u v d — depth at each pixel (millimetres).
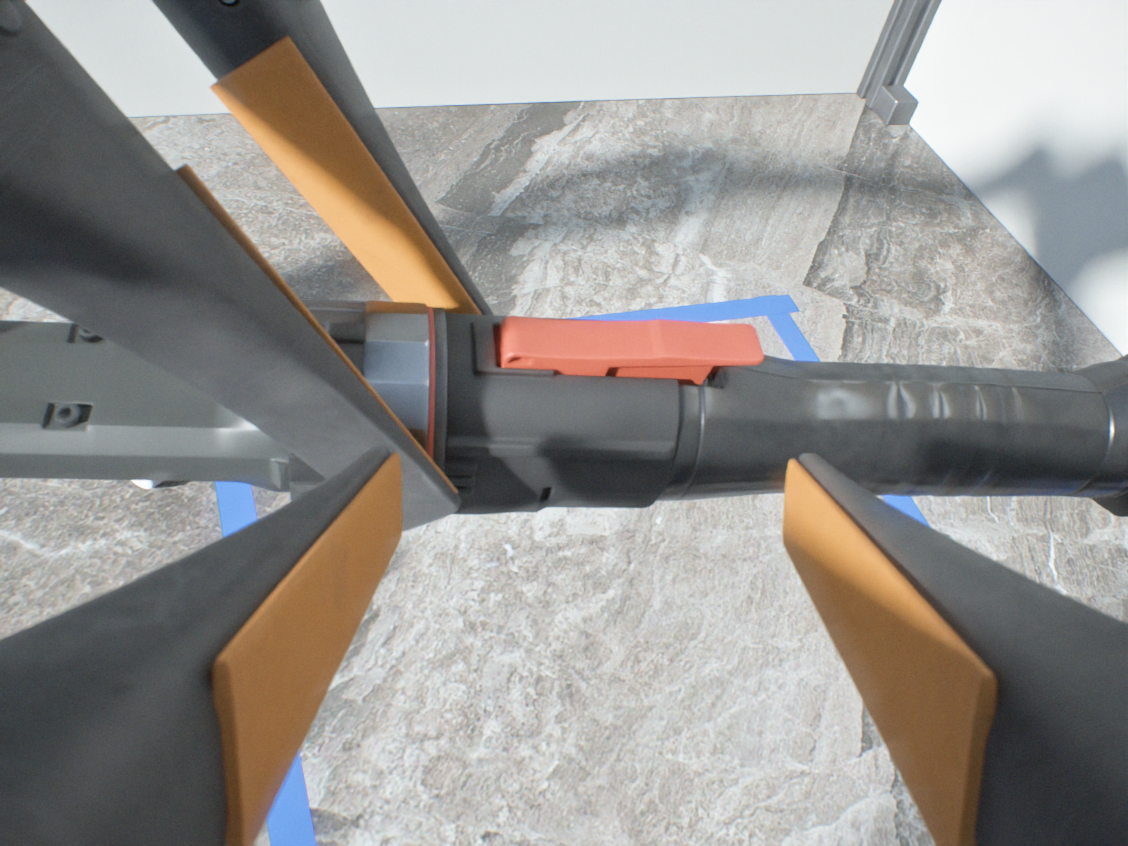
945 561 84
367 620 512
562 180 805
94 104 105
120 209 104
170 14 148
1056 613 73
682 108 913
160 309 112
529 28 821
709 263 761
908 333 741
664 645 529
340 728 471
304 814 442
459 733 479
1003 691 65
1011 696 64
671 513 590
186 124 777
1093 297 783
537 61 847
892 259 803
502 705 492
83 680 60
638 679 513
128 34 723
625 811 466
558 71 861
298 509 98
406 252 172
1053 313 788
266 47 150
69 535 518
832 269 781
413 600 524
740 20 879
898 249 814
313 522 95
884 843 474
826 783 491
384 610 517
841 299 756
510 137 835
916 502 627
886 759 504
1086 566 613
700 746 494
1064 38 775
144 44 732
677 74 903
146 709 59
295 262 688
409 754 468
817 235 809
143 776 56
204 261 114
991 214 874
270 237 702
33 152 96
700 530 585
